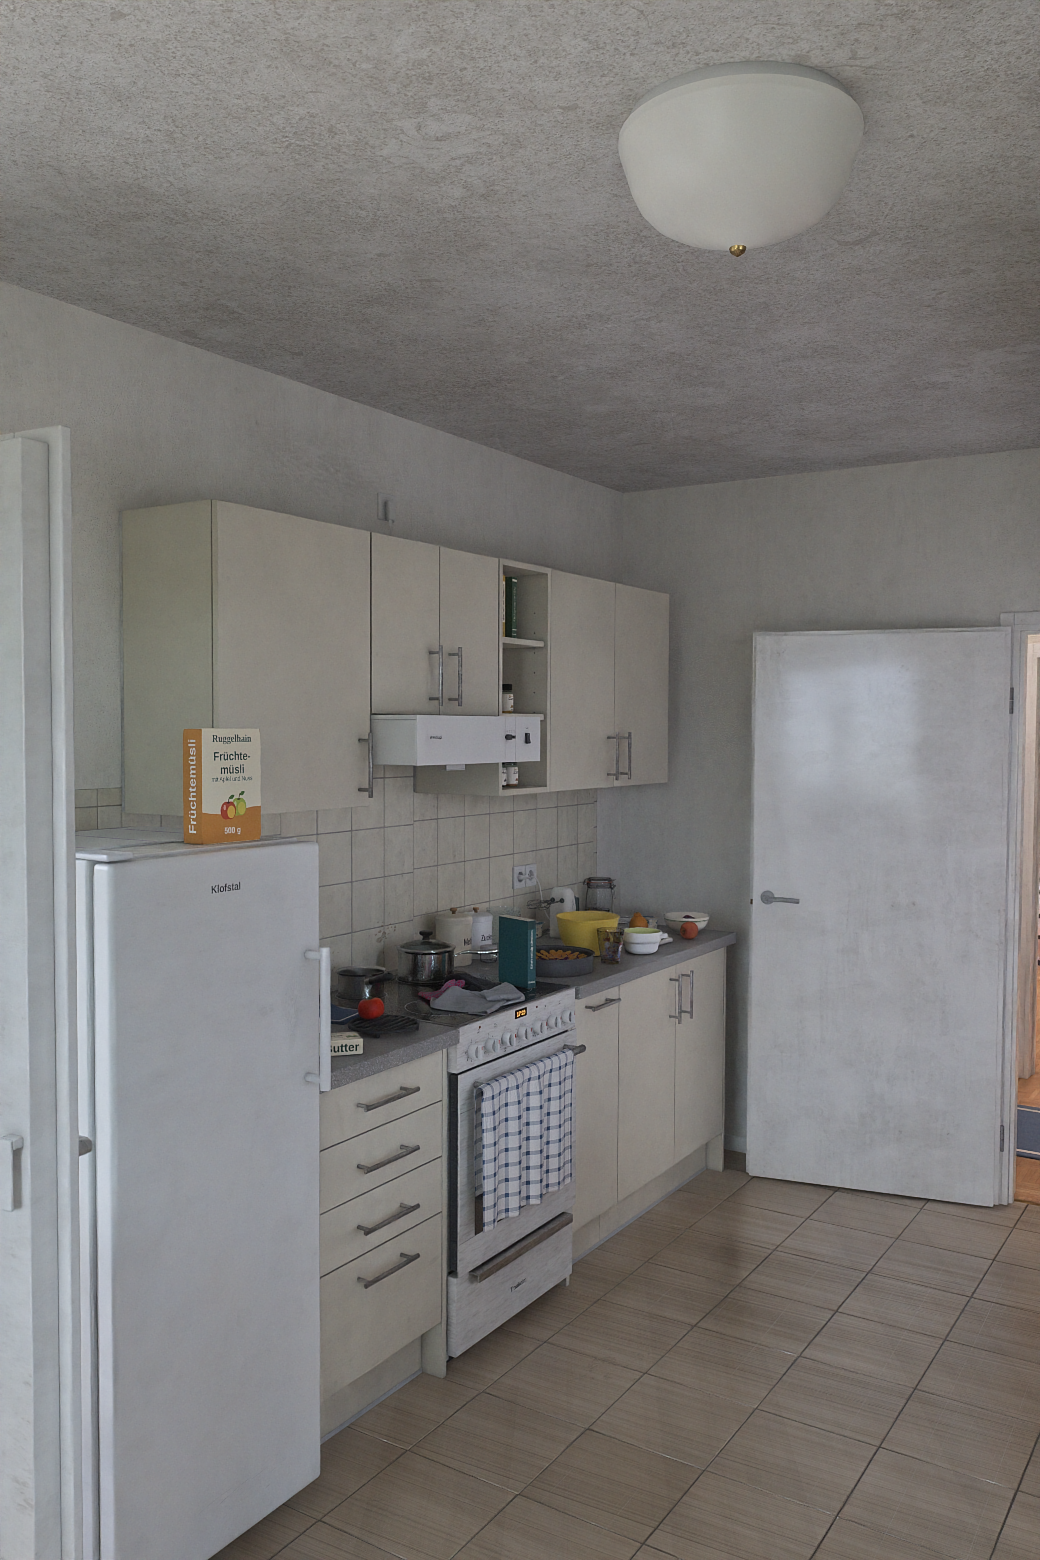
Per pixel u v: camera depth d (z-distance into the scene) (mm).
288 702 3011
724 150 1821
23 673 1698
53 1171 1761
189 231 2426
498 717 3513
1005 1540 2572
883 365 3301
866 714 4429
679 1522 2625
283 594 2987
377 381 3475
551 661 4035
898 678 4386
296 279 2685
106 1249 2231
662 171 1884
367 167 2145
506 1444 2908
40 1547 1759
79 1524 1789
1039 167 2134
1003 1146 4361
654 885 5096
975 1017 4340
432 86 1873
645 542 5065
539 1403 3085
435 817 4070
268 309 2879
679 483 4907
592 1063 3824
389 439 3830
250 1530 2593
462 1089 3180
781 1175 4600
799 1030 4556
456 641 3589
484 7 1667
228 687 2844
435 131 2014
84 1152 1826
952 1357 3320
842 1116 4514
